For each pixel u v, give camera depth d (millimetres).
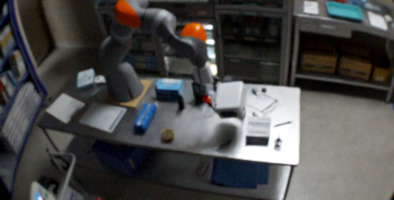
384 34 2271
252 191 1885
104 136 1807
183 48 1390
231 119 1790
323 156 2477
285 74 2807
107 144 2075
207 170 2057
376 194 2030
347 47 2899
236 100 1563
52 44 4666
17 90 2737
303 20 2515
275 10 2387
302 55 2893
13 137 2634
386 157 2290
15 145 2659
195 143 1688
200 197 2361
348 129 2647
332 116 2804
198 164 2032
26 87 3031
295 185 2314
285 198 1789
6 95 2616
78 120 1943
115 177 2594
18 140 2729
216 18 2623
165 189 2454
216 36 2765
